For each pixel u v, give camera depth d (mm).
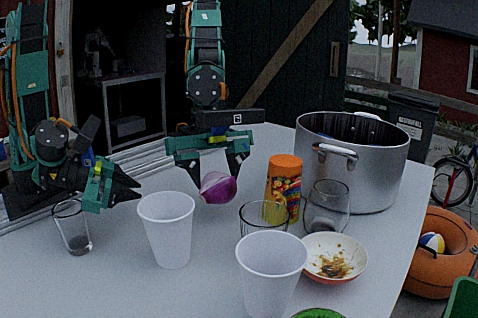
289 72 1868
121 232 530
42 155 394
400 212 615
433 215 1707
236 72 2059
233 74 2077
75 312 331
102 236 511
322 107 1839
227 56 2051
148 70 3320
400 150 562
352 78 3510
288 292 333
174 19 3946
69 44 1355
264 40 1873
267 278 308
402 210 623
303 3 1653
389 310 357
